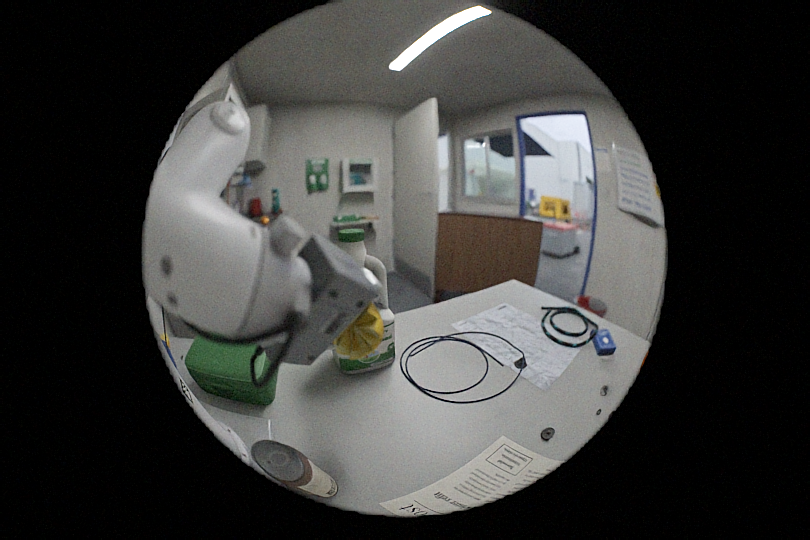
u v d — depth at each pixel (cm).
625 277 108.5
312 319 13.8
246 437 13.7
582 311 48.9
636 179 79.2
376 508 8.0
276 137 197.4
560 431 16.0
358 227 272.5
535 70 105.2
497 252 172.2
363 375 35.1
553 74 97.1
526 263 165.1
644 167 60.7
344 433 22.0
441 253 189.3
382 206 279.7
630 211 93.3
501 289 70.0
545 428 18.3
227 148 8.8
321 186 231.5
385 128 253.9
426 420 25.3
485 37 80.2
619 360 23.3
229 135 8.7
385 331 35.5
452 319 54.0
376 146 255.8
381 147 258.9
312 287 13.5
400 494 11.6
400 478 14.7
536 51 73.2
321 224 250.9
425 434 22.6
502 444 18.0
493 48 93.4
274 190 173.4
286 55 88.9
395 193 275.8
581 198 1401.0
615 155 96.2
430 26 77.8
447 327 50.6
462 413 26.0
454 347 43.0
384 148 260.9
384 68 147.3
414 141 217.7
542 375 30.3
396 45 107.2
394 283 267.4
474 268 182.3
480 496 8.7
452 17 59.1
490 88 171.9
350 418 25.1
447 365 37.7
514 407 24.9
